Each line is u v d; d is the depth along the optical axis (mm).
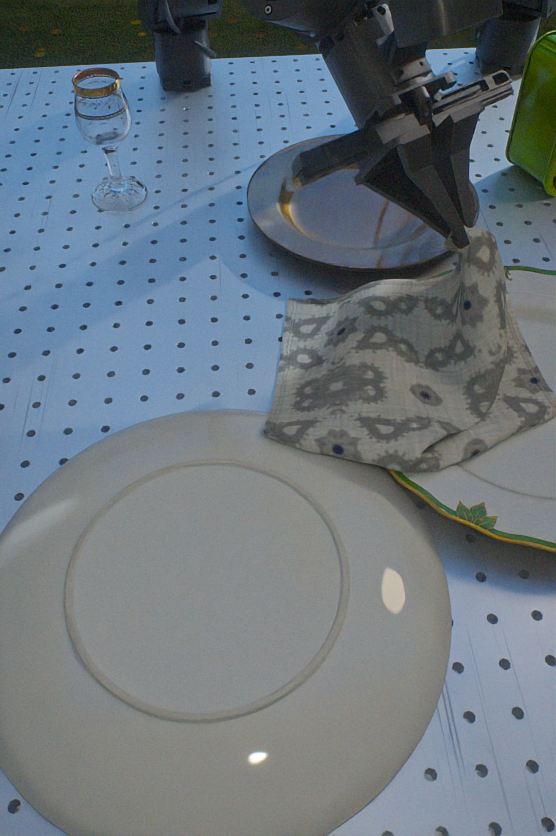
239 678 352
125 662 358
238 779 327
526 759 348
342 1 409
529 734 355
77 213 640
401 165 468
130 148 708
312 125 731
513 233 612
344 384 471
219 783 326
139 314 554
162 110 759
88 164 691
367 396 461
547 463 446
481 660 379
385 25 433
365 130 453
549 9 734
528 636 387
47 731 343
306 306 555
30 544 407
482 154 692
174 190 660
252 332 540
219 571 389
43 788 333
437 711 363
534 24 757
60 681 354
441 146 456
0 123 743
